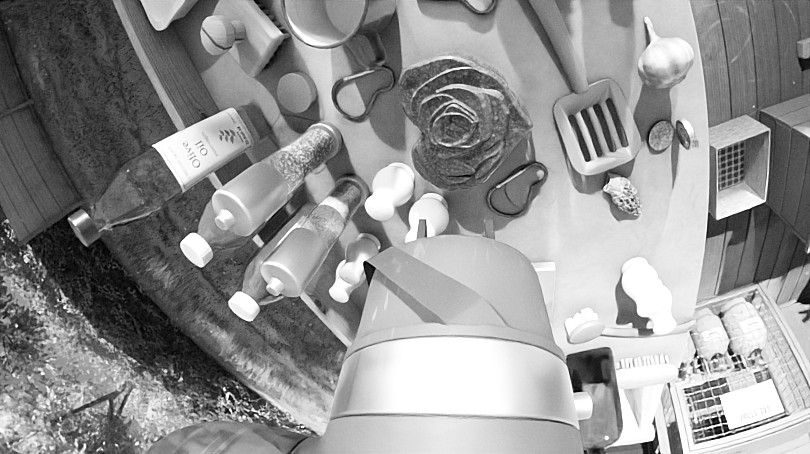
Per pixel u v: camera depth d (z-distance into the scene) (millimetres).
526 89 288
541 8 230
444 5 268
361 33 243
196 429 52
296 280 260
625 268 350
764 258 1073
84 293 4414
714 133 886
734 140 790
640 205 303
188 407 5414
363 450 51
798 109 643
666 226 311
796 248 968
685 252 318
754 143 822
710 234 1134
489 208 371
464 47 284
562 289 406
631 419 707
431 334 71
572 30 246
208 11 332
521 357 66
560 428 53
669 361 432
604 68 254
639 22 221
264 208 249
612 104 268
